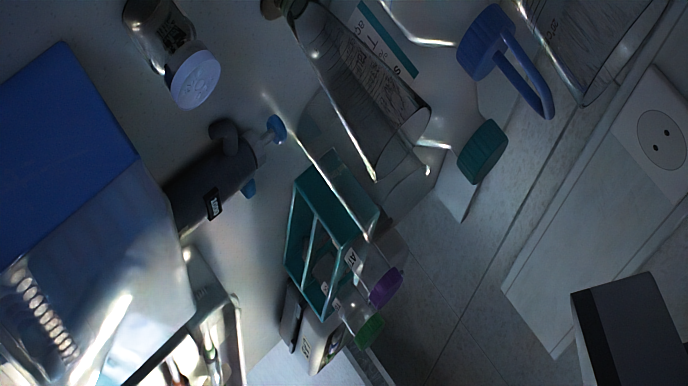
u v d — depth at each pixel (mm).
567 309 948
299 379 1643
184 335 679
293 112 623
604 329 59
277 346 1665
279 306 930
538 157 940
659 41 653
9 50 354
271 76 558
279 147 645
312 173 719
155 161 510
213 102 519
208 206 540
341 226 702
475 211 1115
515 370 1239
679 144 674
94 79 412
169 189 537
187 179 540
